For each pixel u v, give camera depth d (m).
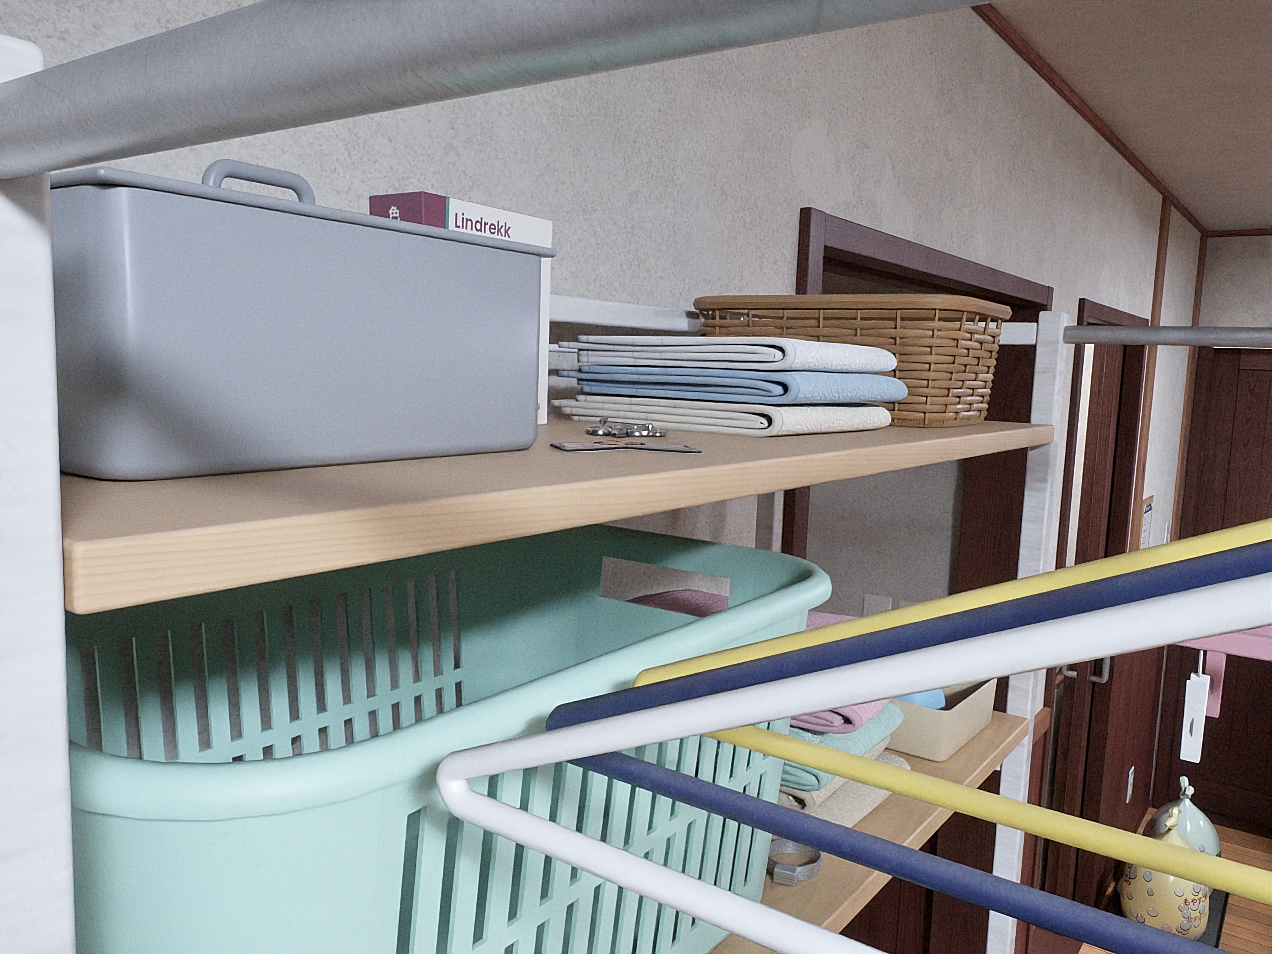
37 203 0.194
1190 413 3.996
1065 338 0.866
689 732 0.215
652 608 0.644
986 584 2.161
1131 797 3.760
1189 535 4.020
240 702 0.526
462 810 0.259
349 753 0.277
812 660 0.245
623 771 0.284
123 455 0.292
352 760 0.275
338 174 0.643
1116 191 2.535
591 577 0.673
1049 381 0.873
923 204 1.472
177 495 0.276
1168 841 3.180
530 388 0.439
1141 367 3.010
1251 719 4.041
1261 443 3.949
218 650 0.514
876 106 1.304
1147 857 0.245
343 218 0.344
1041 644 0.169
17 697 0.200
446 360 0.394
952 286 1.684
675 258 0.963
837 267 1.448
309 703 0.560
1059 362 0.868
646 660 0.387
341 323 0.350
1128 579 0.202
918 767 0.781
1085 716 3.123
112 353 0.288
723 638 0.434
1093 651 0.165
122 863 0.275
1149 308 3.085
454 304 0.395
